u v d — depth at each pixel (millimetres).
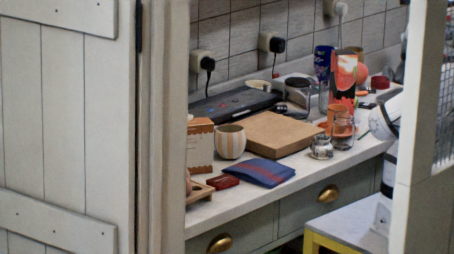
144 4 2614
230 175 3379
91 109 2724
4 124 2898
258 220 3377
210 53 3819
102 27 2610
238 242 3333
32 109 2829
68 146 2798
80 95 2731
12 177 2935
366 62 4586
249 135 3610
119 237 2791
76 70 2716
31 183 2904
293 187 3406
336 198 3600
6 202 2944
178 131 2813
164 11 2668
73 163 2805
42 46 2753
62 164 2826
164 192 2833
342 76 3765
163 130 2772
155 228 2823
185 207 2915
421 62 1518
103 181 2768
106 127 2715
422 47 1511
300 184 3428
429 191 1625
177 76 2758
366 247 3338
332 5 4250
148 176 2775
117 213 2772
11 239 3004
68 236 2856
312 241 3477
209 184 3336
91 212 2818
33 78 2799
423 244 1653
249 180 3377
